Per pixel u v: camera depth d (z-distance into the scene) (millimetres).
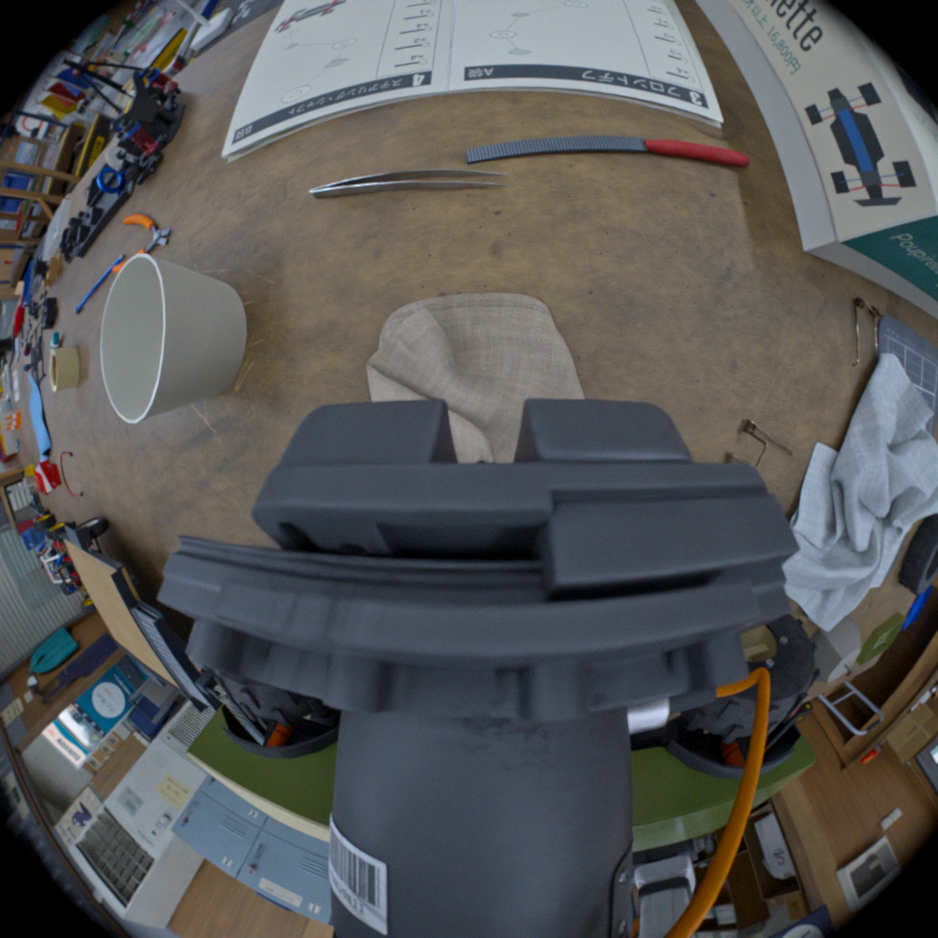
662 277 131
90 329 182
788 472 149
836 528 145
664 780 93
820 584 142
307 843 610
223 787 735
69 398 221
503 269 142
